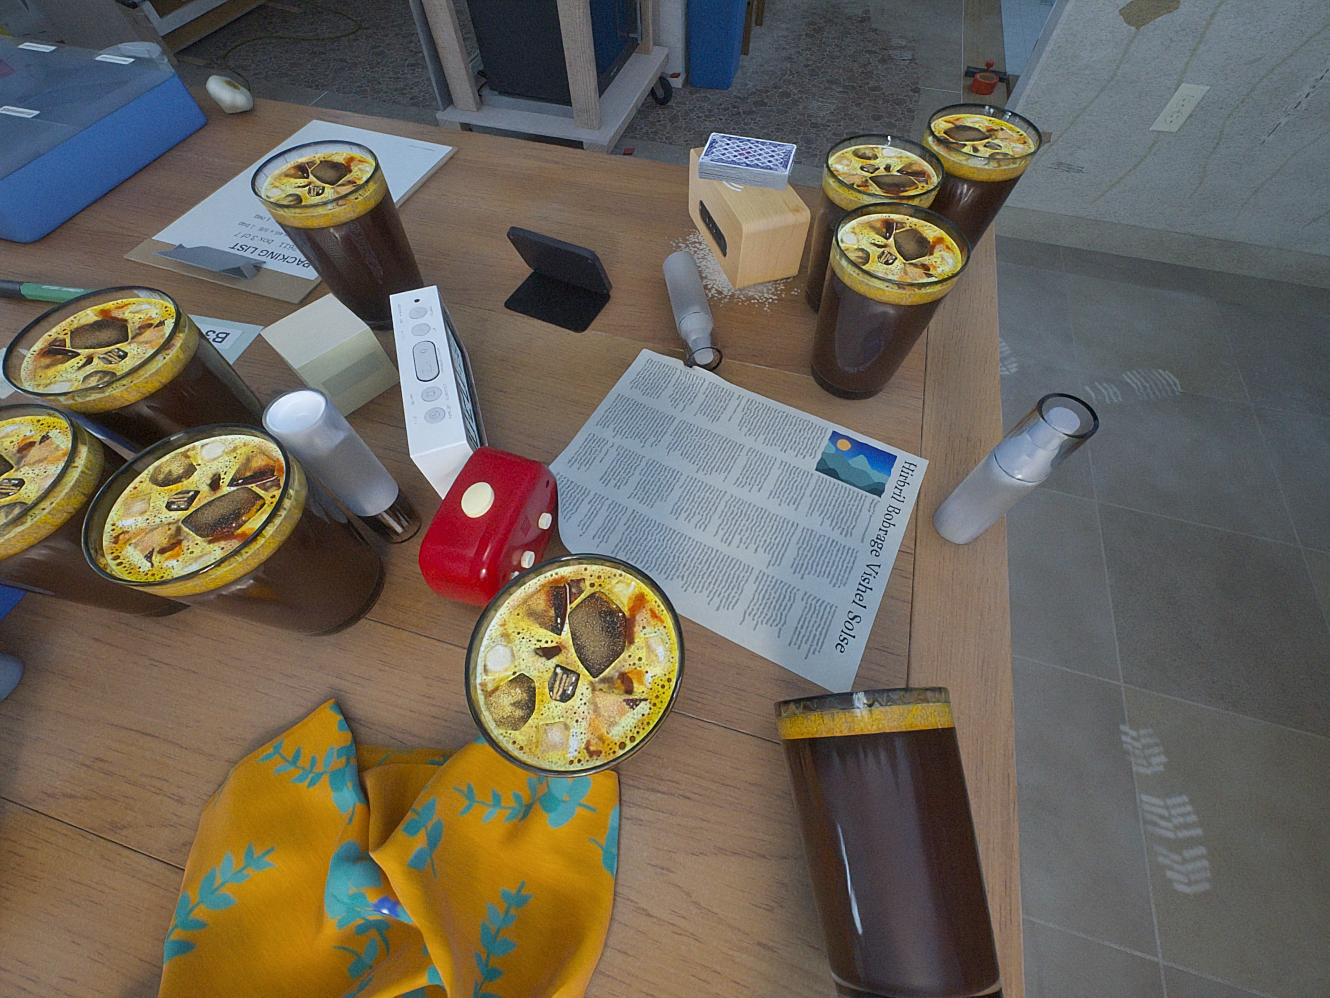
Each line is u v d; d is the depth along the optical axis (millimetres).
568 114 1872
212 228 592
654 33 2240
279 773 313
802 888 295
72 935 283
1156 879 917
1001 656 360
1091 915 892
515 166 665
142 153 650
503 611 246
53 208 586
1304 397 1474
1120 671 1096
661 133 2177
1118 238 1751
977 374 490
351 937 278
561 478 426
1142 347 1570
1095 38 1376
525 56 1758
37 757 326
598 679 232
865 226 399
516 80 1829
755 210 496
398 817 300
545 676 232
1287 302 1673
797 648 361
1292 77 1338
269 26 2694
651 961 279
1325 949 871
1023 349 1563
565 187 642
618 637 239
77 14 2414
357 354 436
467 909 283
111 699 343
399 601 377
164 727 335
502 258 573
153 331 337
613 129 1846
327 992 269
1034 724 1043
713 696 346
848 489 426
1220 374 1516
